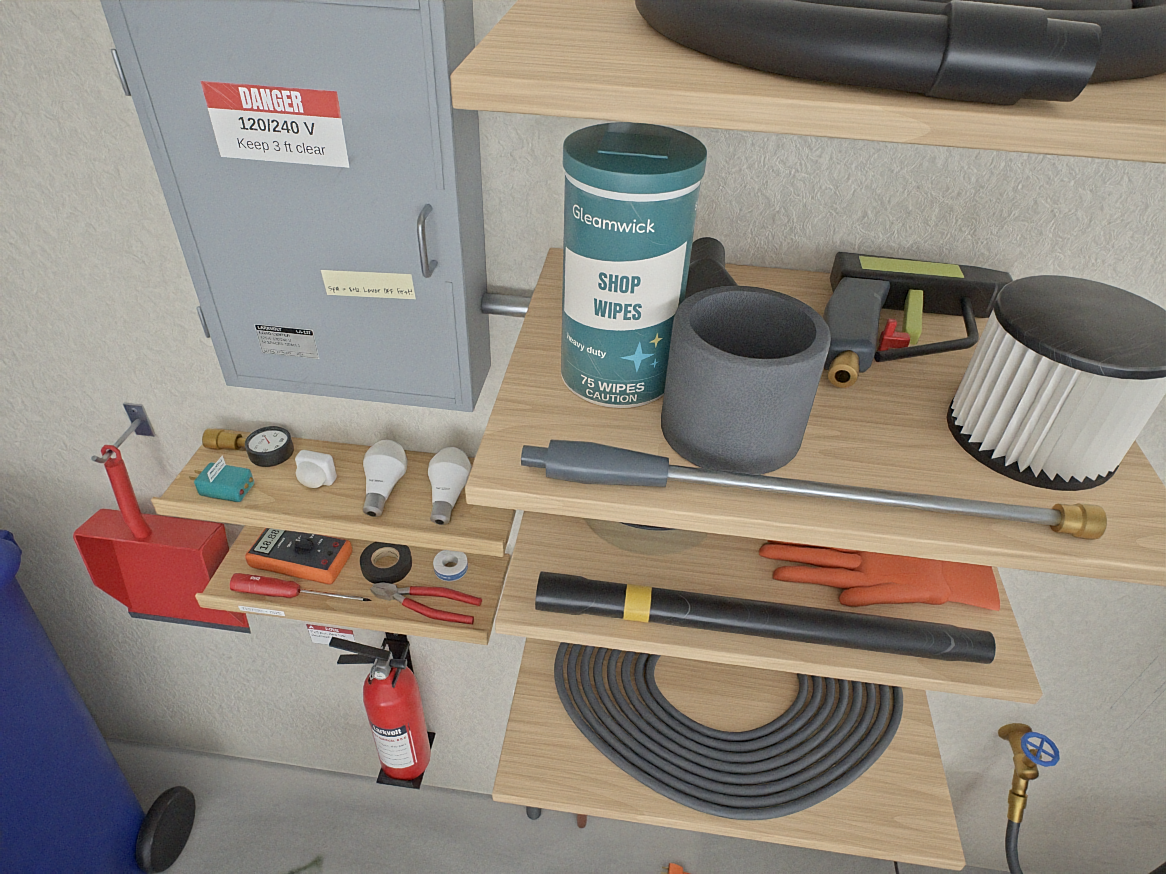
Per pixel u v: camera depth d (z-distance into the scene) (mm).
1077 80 392
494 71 435
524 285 920
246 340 901
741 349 645
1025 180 769
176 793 1637
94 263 982
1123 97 436
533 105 434
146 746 1864
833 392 686
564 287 622
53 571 1445
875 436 642
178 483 1053
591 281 587
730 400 553
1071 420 572
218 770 1826
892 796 919
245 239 814
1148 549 555
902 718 997
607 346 617
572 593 777
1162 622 1144
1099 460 587
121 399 1132
